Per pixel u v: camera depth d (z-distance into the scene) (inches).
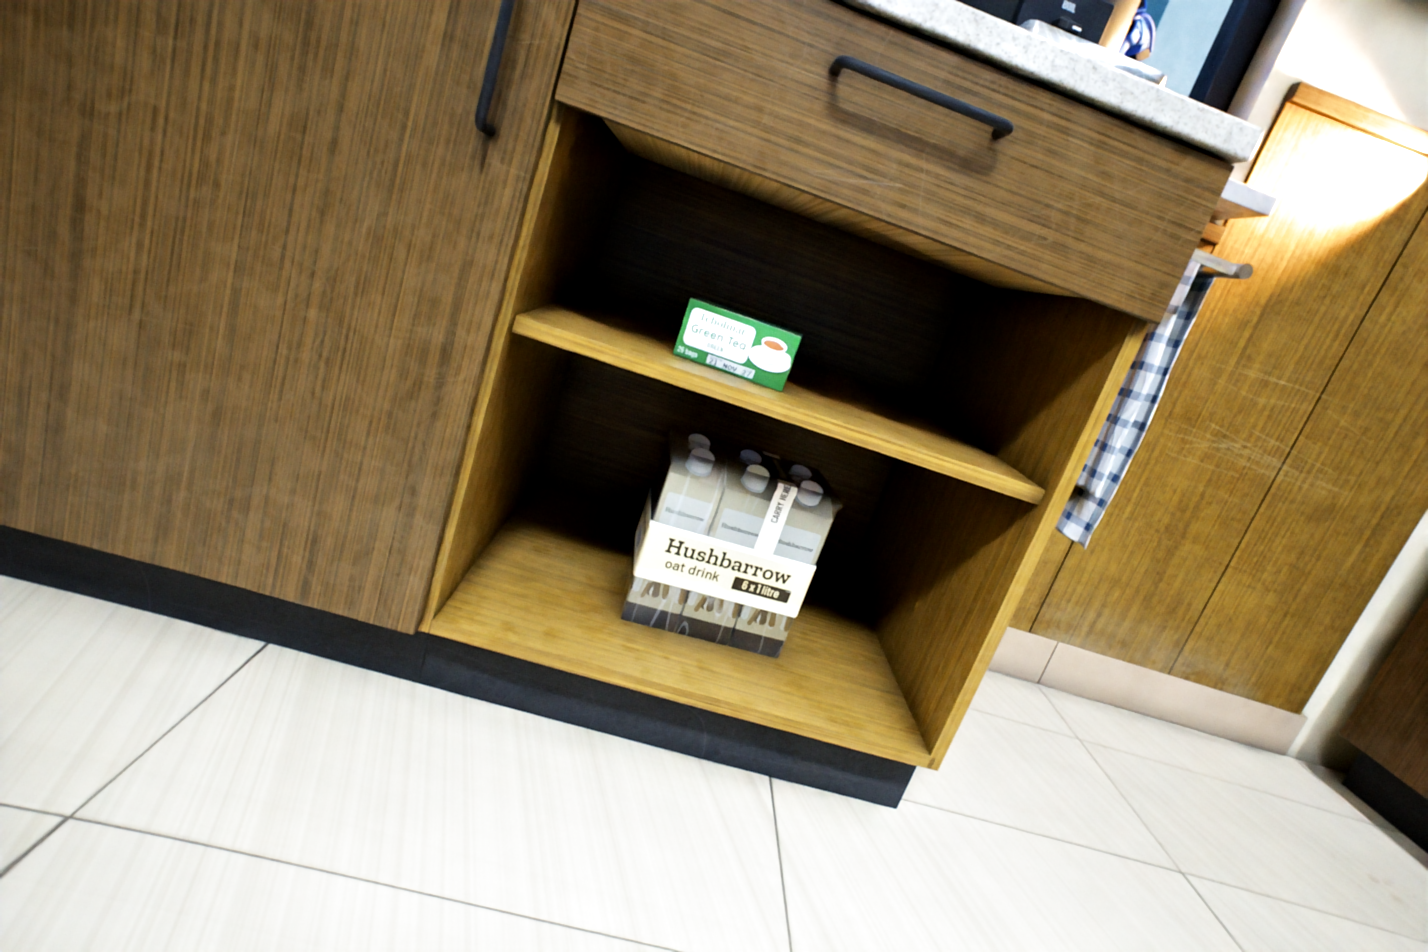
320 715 31.90
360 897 24.87
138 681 30.41
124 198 27.14
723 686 35.69
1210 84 52.23
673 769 36.30
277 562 31.12
